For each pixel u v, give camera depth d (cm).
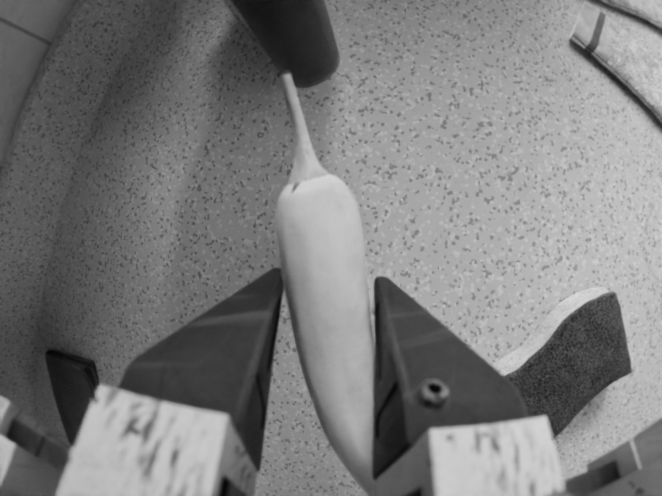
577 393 14.3
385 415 7.0
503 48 16.9
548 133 16.6
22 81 15.1
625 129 15.3
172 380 5.3
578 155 16.3
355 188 19.0
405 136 18.4
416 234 18.4
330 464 19.8
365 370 8.6
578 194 16.4
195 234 21.0
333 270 8.0
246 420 5.2
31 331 24.2
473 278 17.9
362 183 18.9
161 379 5.3
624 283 15.8
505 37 16.8
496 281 17.6
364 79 18.7
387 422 6.7
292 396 20.1
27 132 16.9
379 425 7.4
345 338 8.3
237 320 7.4
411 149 18.3
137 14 20.4
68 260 23.7
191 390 5.2
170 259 21.4
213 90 20.6
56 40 15.6
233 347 6.5
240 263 20.4
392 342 7.2
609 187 15.9
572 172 16.4
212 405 5.0
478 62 17.3
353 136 18.9
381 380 7.9
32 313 23.8
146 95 21.7
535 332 16.8
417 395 5.5
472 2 17.0
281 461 20.4
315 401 8.8
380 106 18.6
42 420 26.6
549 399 14.7
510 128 17.1
